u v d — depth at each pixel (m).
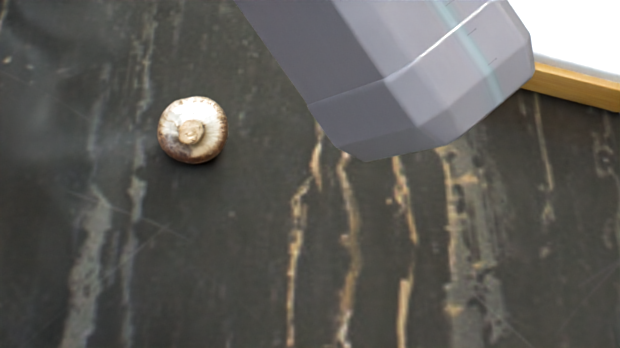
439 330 0.873
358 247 0.916
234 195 0.942
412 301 0.888
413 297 0.890
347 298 0.887
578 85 0.997
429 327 0.874
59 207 0.926
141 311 0.870
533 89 1.023
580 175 0.973
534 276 0.908
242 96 1.009
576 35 1.041
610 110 1.016
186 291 0.883
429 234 0.928
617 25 1.048
